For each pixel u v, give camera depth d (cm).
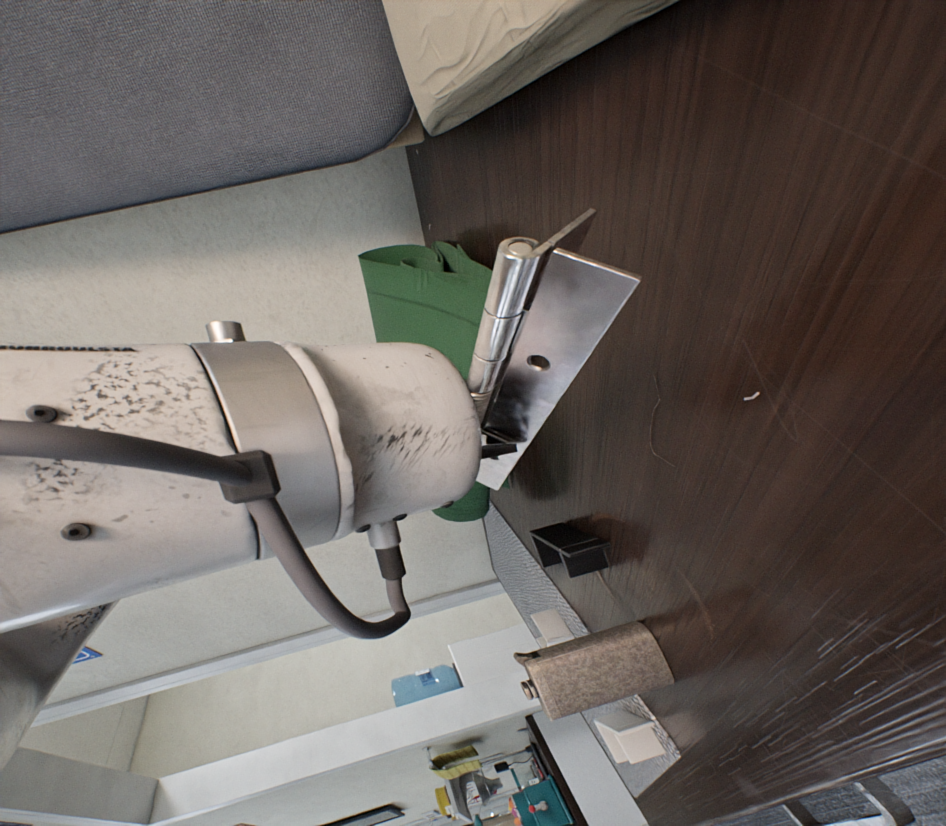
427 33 16.5
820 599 13.5
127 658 71.0
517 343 11.6
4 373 7.6
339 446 9.9
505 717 144.7
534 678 25.0
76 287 34.2
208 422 8.6
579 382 22.1
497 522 55.6
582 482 26.6
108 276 34.2
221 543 9.4
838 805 134.9
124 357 8.9
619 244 15.5
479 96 19.4
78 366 8.2
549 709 24.8
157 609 64.2
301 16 20.9
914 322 8.7
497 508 52.9
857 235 9.0
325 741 145.9
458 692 152.2
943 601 10.2
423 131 26.5
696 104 11.0
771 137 9.7
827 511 12.1
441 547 70.4
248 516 9.3
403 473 12.4
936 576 10.1
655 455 18.5
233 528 9.3
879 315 9.2
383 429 11.8
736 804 24.4
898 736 12.8
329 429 9.8
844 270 9.4
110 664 71.1
